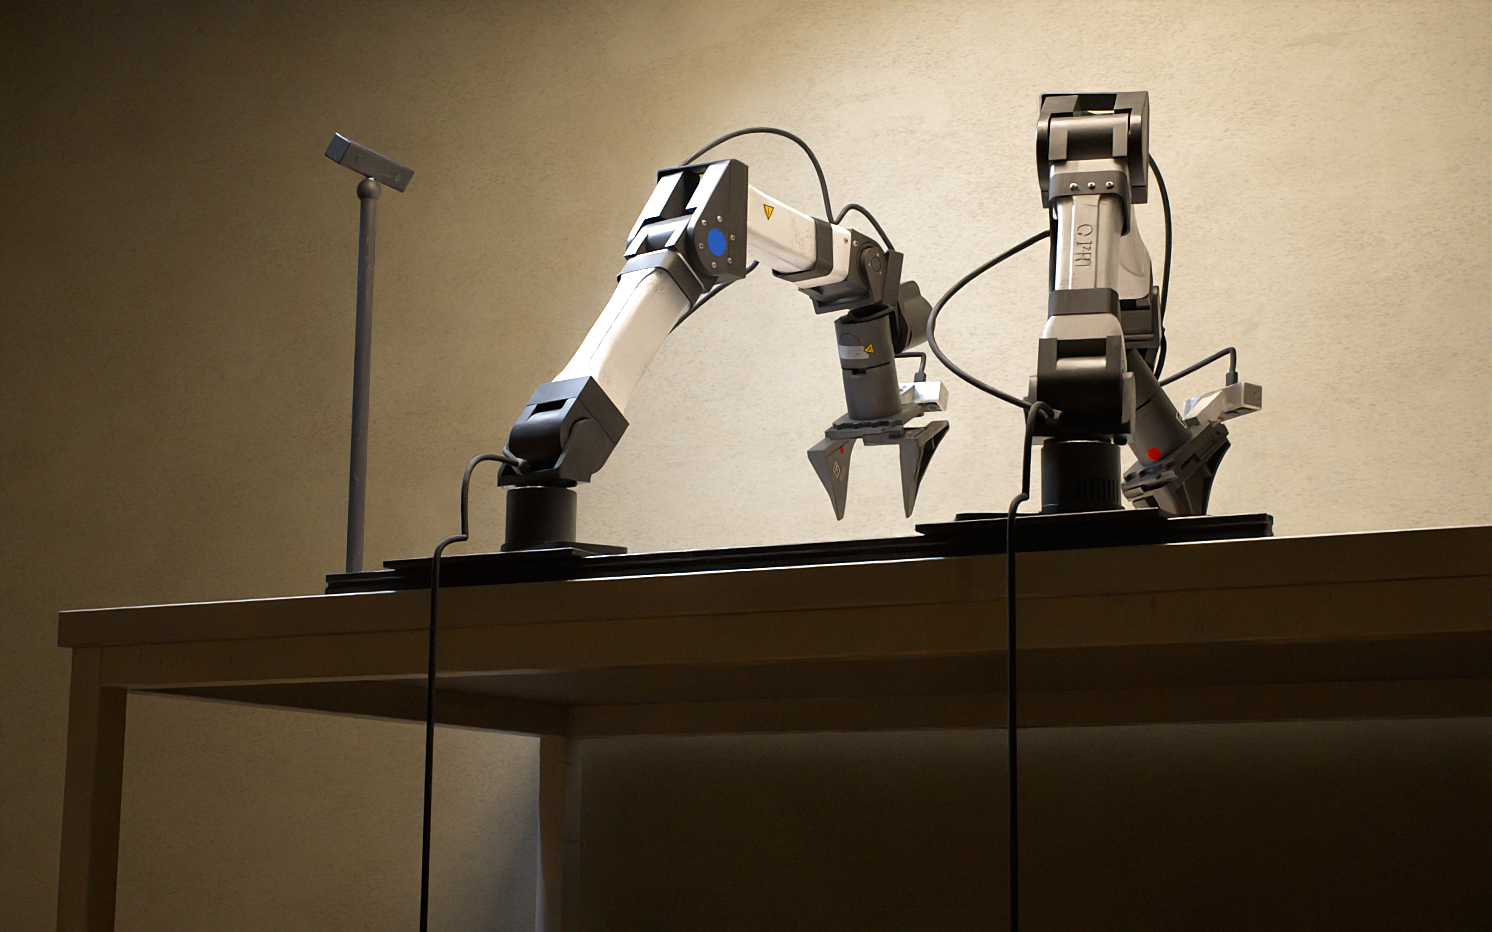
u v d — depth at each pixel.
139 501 3.462
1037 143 2.087
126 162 3.579
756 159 3.051
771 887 2.881
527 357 3.174
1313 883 2.573
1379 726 2.565
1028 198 2.860
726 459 3.004
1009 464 2.818
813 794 2.873
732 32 3.099
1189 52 2.791
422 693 2.711
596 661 2.015
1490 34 2.625
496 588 2.063
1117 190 2.039
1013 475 2.814
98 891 2.254
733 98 3.082
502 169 3.242
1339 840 2.567
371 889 3.160
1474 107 2.621
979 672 2.460
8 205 3.685
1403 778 2.545
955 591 1.857
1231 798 2.630
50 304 3.609
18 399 3.610
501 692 2.776
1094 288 1.981
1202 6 2.792
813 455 2.552
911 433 2.525
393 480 3.248
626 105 3.161
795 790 2.886
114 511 3.482
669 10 3.152
